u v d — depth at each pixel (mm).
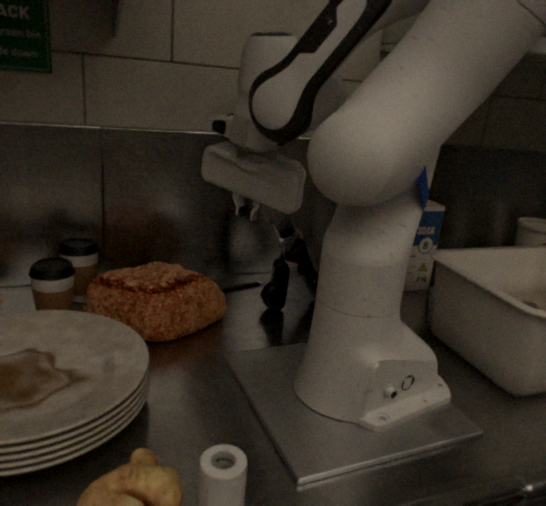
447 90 494
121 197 948
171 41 908
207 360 761
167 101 938
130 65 894
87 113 896
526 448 639
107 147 909
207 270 1065
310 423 632
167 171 963
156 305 777
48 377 610
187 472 548
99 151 906
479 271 927
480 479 580
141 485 486
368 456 585
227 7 919
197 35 917
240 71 795
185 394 677
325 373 645
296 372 738
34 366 629
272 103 680
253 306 952
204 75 946
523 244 1219
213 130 867
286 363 758
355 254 592
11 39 814
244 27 942
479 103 522
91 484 479
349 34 625
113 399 557
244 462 466
